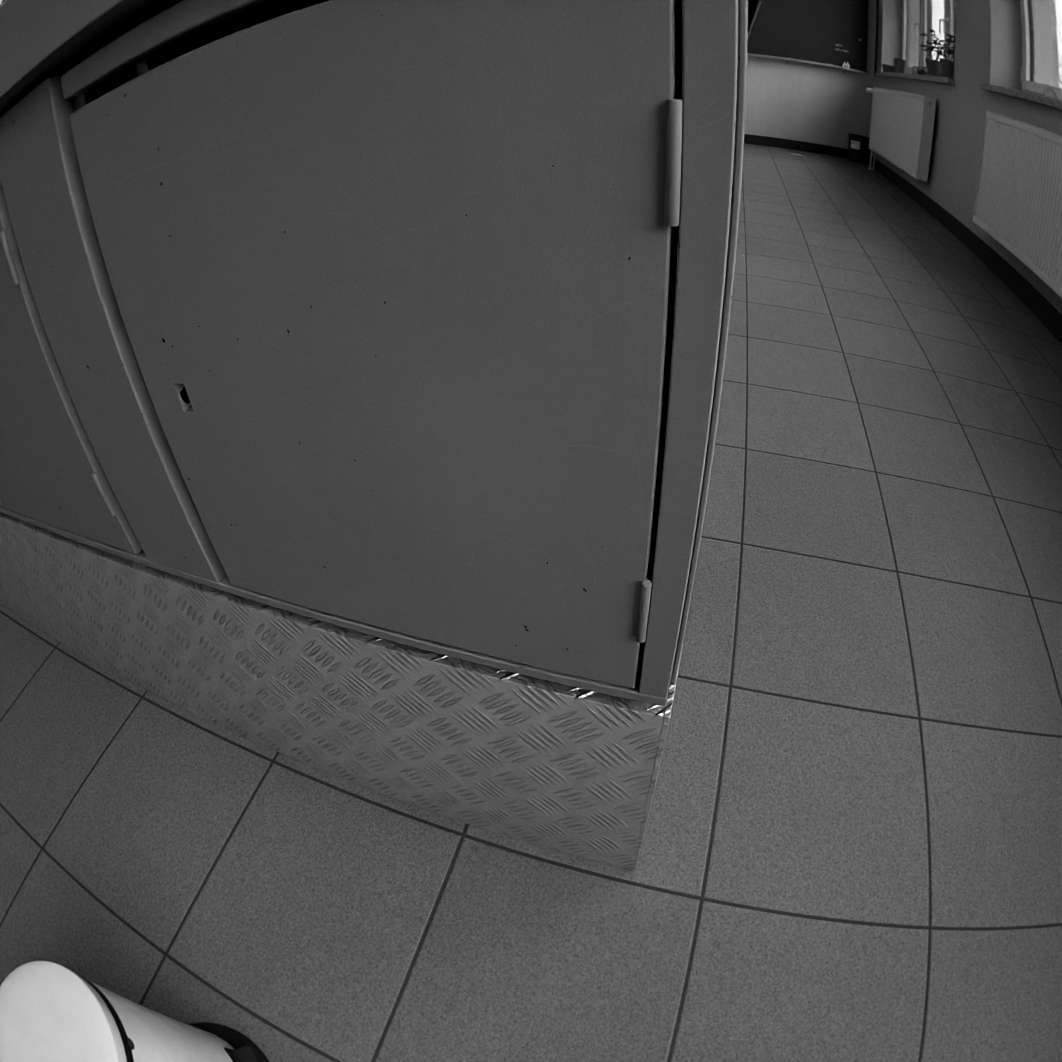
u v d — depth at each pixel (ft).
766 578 3.187
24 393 1.548
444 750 1.931
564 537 1.176
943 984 1.557
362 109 0.770
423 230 0.873
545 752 1.723
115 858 2.129
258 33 0.715
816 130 16.688
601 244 0.806
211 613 1.921
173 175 0.919
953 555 3.187
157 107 0.831
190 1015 1.668
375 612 1.553
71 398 1.461
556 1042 1.666
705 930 1.915
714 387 0.959
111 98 0.831
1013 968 1.492
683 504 1.038
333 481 1.293
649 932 1.935
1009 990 1.429
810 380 4.821
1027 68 5.893
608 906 2.023
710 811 2.266
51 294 1.221
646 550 1.131
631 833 1.907
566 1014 1.739
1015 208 6.148
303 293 1.011
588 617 1.297
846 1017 1.575
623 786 1.714
